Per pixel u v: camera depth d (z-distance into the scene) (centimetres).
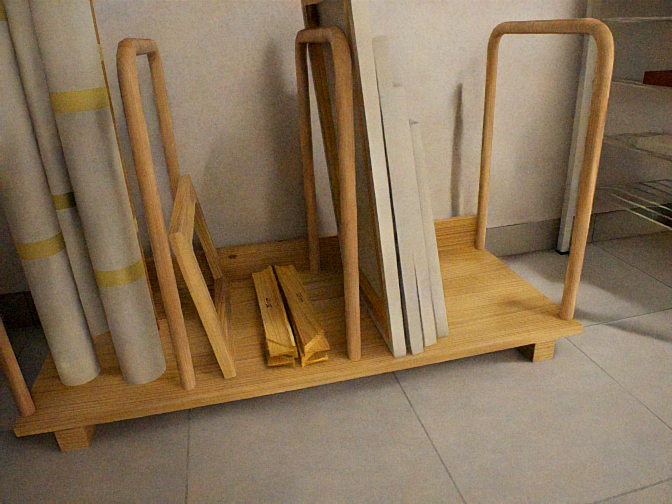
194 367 75.8
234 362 74.8
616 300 98.5
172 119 91.6
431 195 110.0
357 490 60.5
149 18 84.3
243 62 90.7
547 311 85.5
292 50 91.8
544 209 118.3
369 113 60.2
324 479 62.3
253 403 76.2
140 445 68.9
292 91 94.7
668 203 126.3
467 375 79.9
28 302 97.9
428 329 76.8
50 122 71.3
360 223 86.2
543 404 72.6
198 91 90.8
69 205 76.3
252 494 60.7
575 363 81.0
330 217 106.5
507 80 103.6
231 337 80.1
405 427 70.0
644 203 124.8
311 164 94.3
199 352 79.4
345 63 58.4
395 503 58.5
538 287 105.2
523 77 104.2
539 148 111.6
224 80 91.1
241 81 91.9
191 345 81.3
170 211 98.2
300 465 64.6
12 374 63.9
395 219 66.5
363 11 55.5
